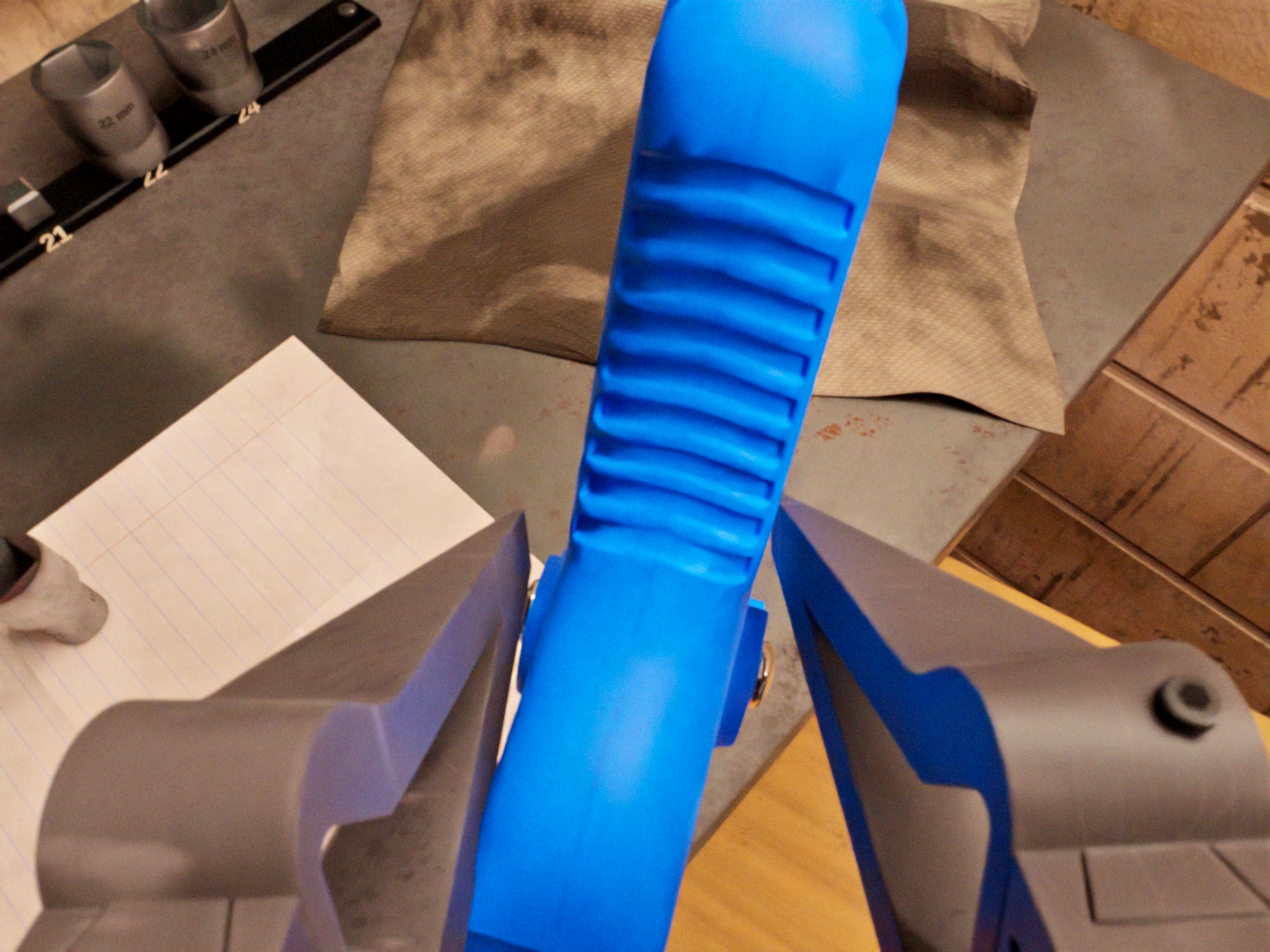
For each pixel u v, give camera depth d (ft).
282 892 0.232
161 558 0.982
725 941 1.342
